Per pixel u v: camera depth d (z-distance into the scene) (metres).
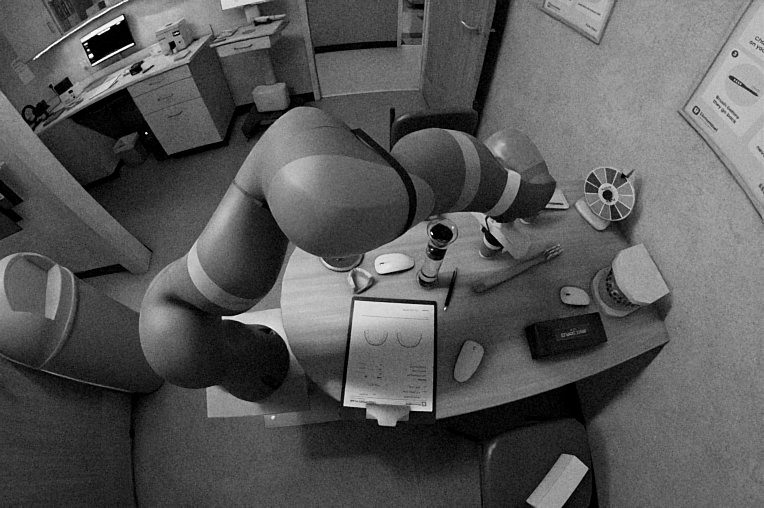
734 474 0.299
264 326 0.832
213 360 0.455
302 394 0.757
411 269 0.806
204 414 1.246
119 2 1.056
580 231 0.868
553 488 0.631
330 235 0.273
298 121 0.290
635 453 0.739
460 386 0.649
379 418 0.601
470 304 0.752
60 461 0.614
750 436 0.291
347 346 0.701
